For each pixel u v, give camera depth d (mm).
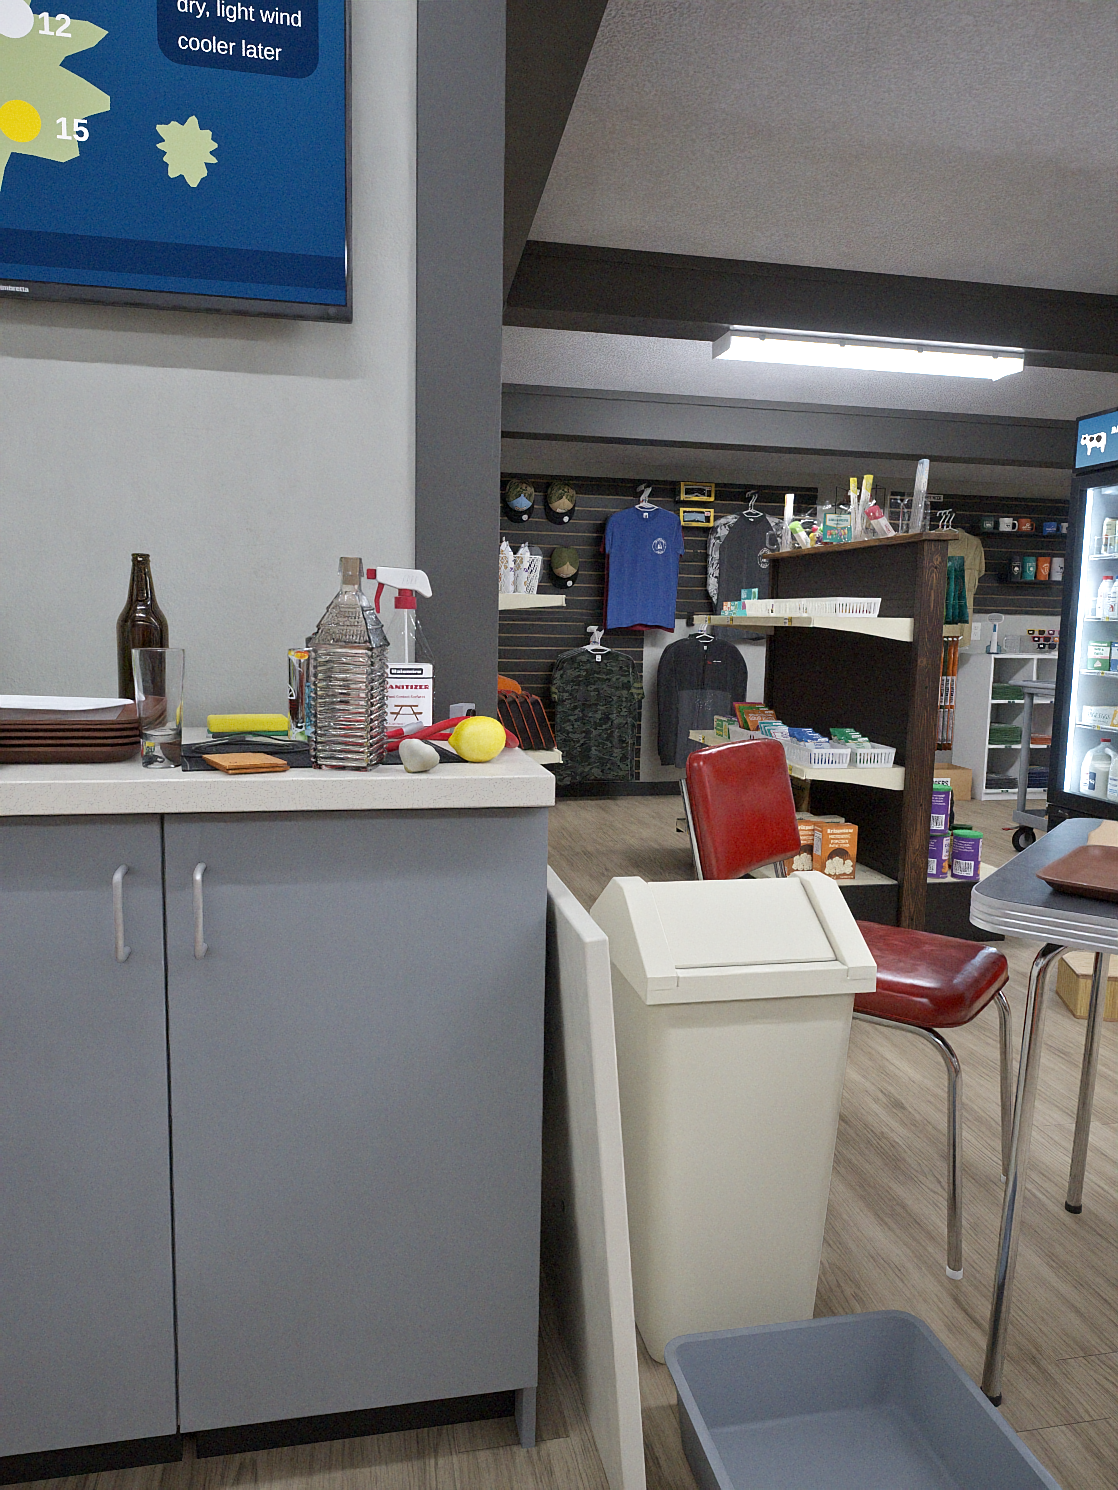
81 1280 1241
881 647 3778
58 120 1495
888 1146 2245
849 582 4014
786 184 3372
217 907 1220
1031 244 3773
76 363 1602
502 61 1663
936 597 3491
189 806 1171
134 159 1521
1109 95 2943
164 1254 1257
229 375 1648
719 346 4087
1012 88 2909
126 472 1635
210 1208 1262
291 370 1666
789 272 3906
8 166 1490
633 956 1506
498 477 1742
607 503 6365
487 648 1773
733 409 5311
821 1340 1473
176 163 1533
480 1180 1327
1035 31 2685
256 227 1565
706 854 2006
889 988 1831
